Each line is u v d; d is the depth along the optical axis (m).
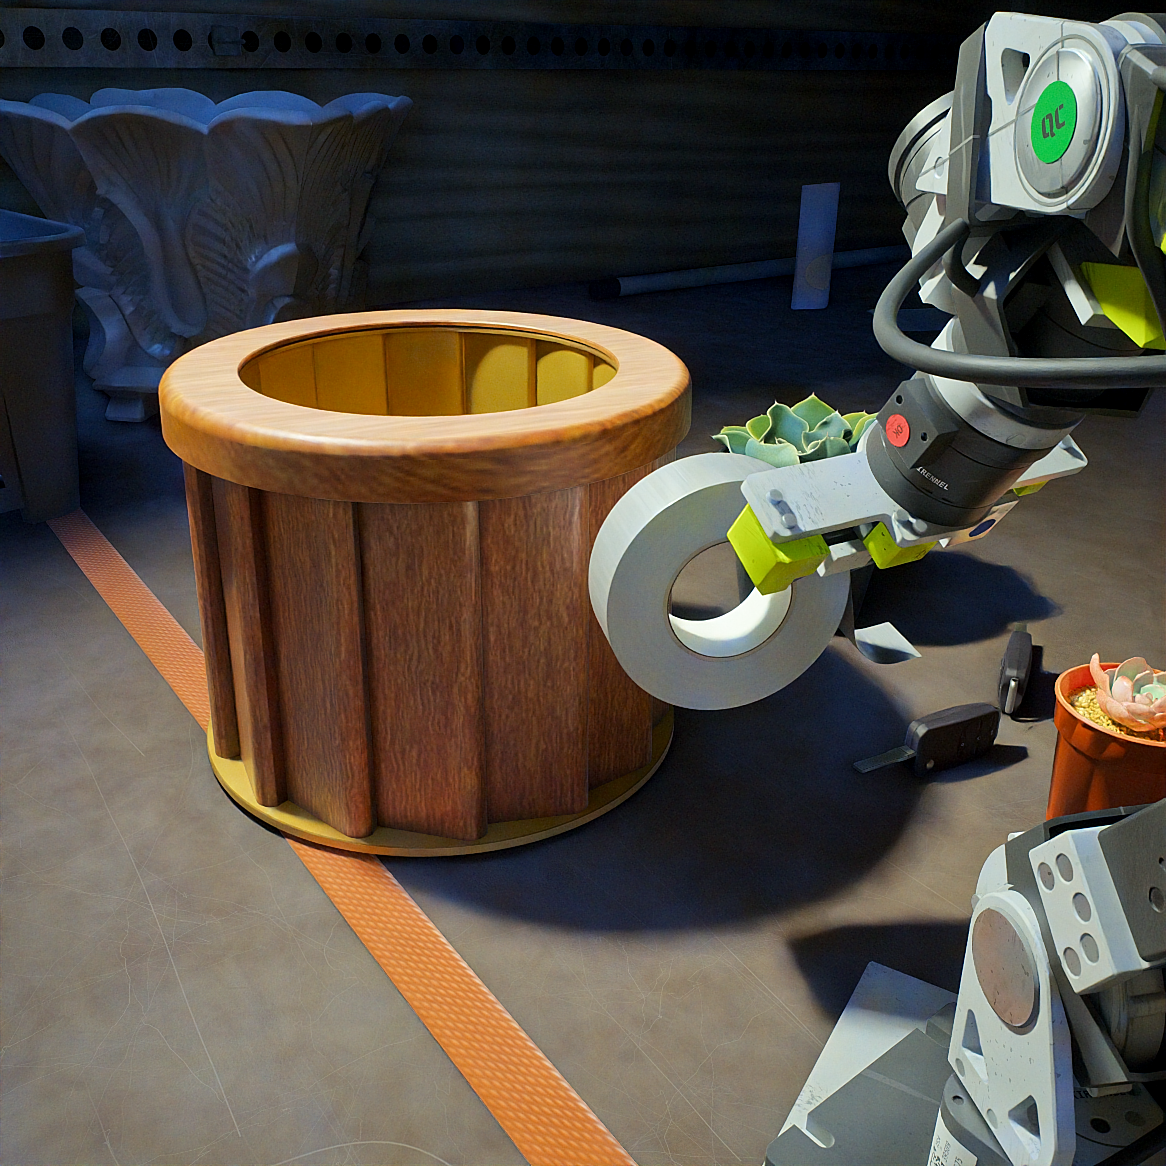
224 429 0.559
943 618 0.919
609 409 0.588
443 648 0.590
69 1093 0.494
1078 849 0.338
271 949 0.574
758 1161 0.470
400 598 0.584
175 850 0.642
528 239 2.074
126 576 0.960
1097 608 0.941
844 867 0.639
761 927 0.594
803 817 0.679
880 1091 0.477
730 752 0.740
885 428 0.417
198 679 0.809
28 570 0.970
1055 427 0.393
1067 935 0.343
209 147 1.146
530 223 2.065
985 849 0.655
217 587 0.658
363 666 0.599
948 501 0.426
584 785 0.656
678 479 0.504
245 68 1.695
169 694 0.793
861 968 0.569
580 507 0.585
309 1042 0.521
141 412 1.340
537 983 0.556
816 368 1.622
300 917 0.595
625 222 2.183
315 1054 0.515
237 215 1.197
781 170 2.361
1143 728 0.621
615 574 0.498
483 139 1.954
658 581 0.504
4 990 0.546
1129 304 0.328
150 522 1.070
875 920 0.600
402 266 1.951
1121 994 0.340
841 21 2.315
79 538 1.030
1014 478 0.420
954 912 0.607
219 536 0.636
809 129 2.366
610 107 2.076
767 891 0.619
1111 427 1.393
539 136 2.014
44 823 0.661
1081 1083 0.357
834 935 0.590
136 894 0.608
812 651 0.538
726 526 0.500
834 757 0.737
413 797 0.632
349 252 1.375
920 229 0.405
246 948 0.574
